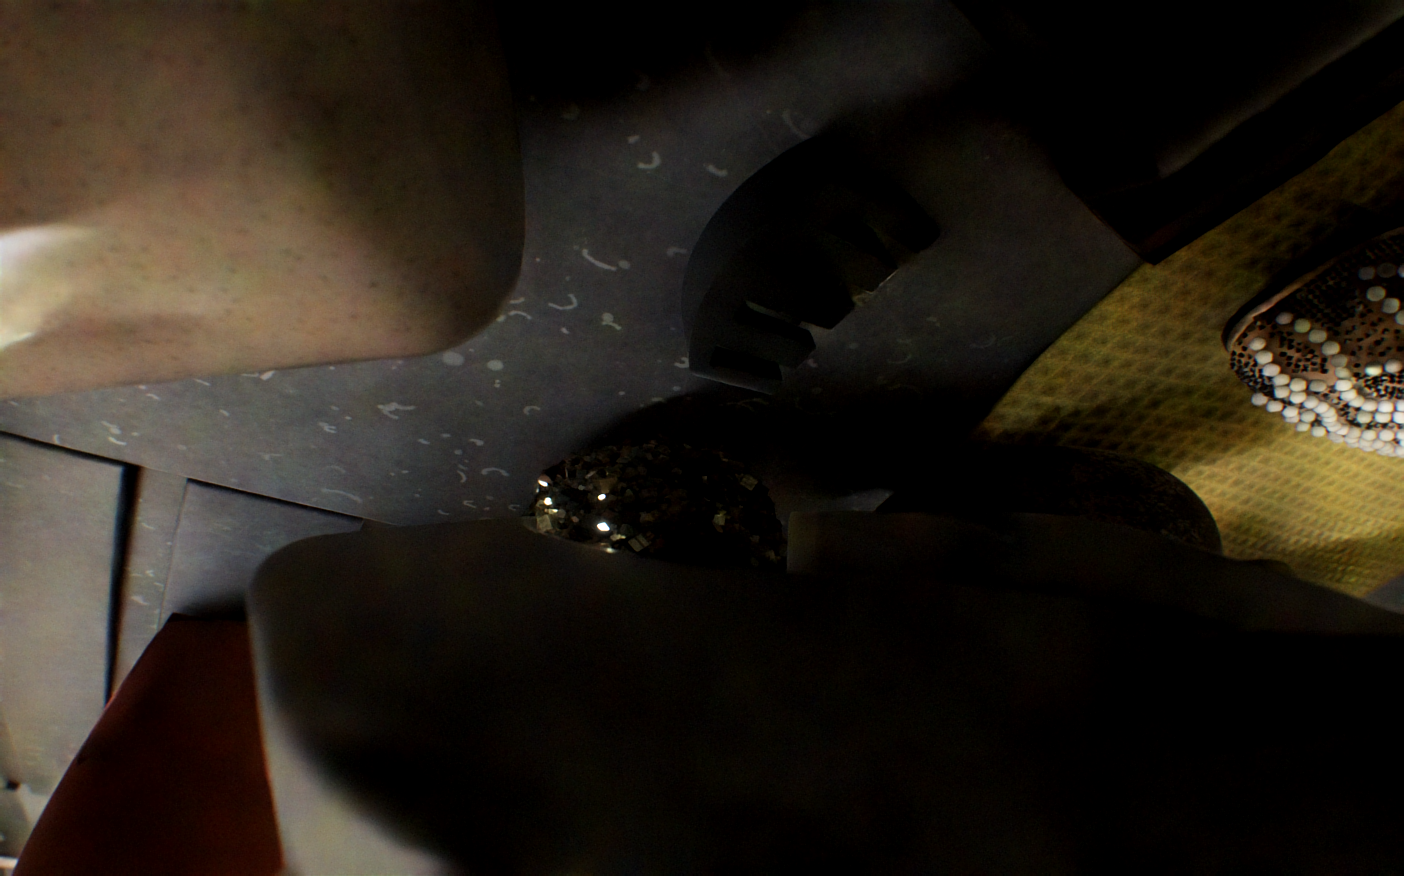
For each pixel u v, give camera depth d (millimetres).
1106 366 187
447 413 182
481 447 193
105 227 57
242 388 170
